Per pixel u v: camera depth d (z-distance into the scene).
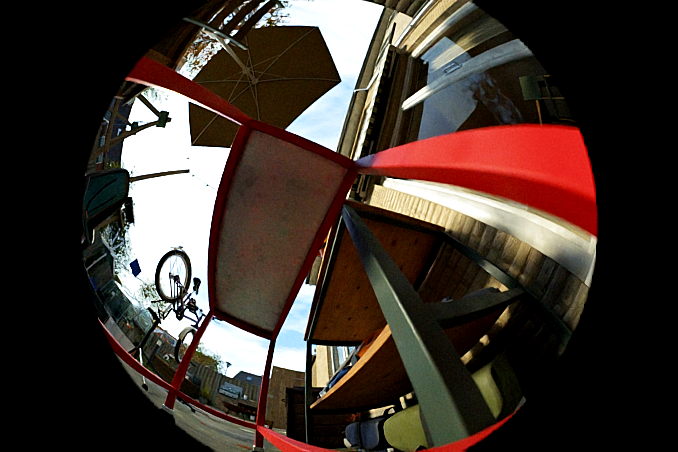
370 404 0.429
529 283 0.218
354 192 2.374
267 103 1.548
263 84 1.504
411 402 0.417
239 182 0.420
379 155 0.212
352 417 0.578
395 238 0.677
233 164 0.387
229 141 1.543
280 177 0.432
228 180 0.401
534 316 0.149
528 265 0.241
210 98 0.158
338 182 0.454
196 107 1.256
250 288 0.541
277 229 0.479
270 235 0.482
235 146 0.361
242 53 1.114
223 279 0.519
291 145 0.407
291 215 0.470
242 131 0.350
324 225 0.461
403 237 0.680
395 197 1.383
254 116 1.570
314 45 1.204
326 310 0.774
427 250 0.719
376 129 2.050
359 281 0.730
